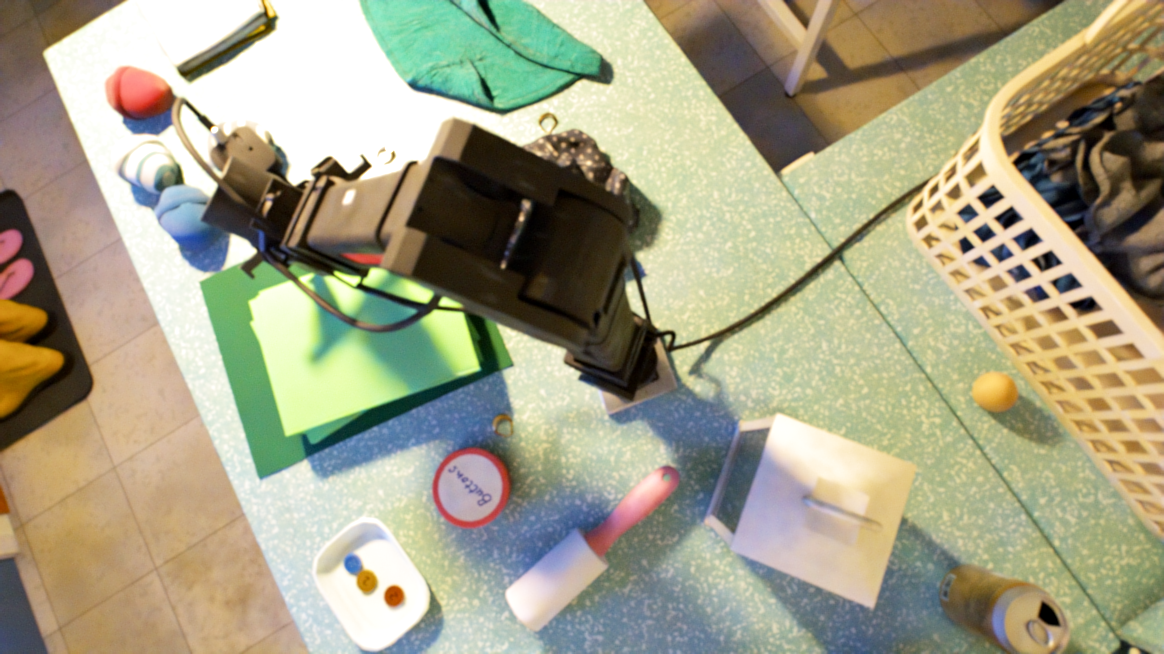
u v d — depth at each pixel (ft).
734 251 2.436
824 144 5.597
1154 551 2.103
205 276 2.600
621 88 2.616
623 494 2.288
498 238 1.123
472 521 2.203
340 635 2.269
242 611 5.194
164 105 2.697
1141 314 1.575
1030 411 2.229
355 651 2.254
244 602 5.208
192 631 5.194
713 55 5.862
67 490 5.530
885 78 5.677
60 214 6.104
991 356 2.278
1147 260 1.831
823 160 2.481
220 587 5.249
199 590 5.258
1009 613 1.761
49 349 5.811
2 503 5.509
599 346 1.446
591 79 2.635
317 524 2.357
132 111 2.652
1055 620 1.817
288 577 2.326
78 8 6.599
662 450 2.308
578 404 2.367
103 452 5.573
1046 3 5.698
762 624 2.163
